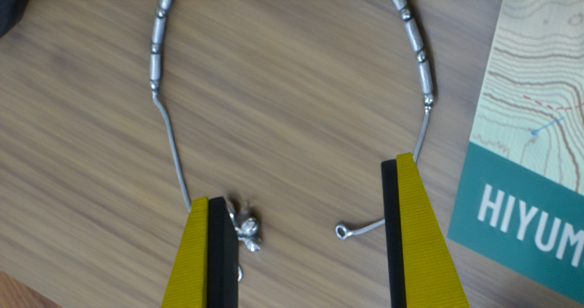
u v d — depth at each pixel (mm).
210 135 395
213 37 377
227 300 140
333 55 367
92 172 418
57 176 424
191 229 142
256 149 392
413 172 142
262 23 370
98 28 389
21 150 424
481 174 363
